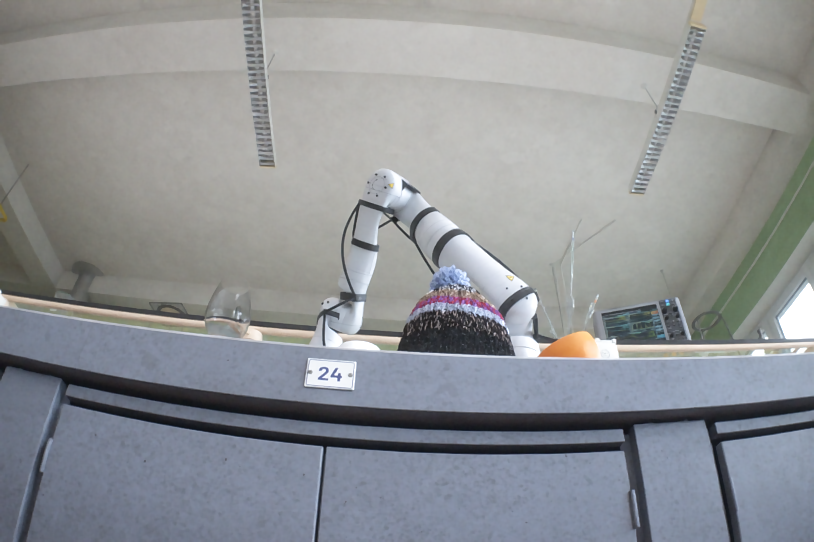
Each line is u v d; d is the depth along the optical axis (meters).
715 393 0.650
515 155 4.111
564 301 5.406
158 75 3.556
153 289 5.184
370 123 3.920
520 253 4.901
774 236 4.035
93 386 0.628
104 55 3.113
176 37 3.072
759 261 4.254
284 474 0.569
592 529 0.544
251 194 4.424
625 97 3.388
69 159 4.088
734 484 0.578
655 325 1.678
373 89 3.710
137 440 0.569
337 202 4.486
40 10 3.021
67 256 5.041
